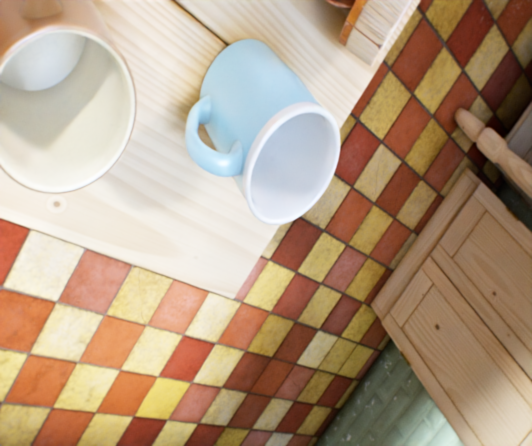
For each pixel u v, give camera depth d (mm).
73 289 1538
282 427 2536
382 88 1761
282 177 472
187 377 1995
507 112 2184
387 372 2620
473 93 2012
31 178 322
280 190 464
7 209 427
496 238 2076
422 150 2029
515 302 1987
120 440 1982
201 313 1861
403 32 1686
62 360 1653
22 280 1441
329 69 520
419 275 2239
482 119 2122
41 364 1616
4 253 1376
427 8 1691
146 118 448
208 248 557
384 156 1936
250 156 397
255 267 1882
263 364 2200
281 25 469
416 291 2234
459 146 2140
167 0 409
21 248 1396
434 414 2435
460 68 1911
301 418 2585
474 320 2062
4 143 318
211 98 443
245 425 2363
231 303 1914
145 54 421
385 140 1895
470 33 1842
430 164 2103
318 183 452
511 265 2021
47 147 350
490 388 1983
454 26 1787
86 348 1679
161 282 1696
